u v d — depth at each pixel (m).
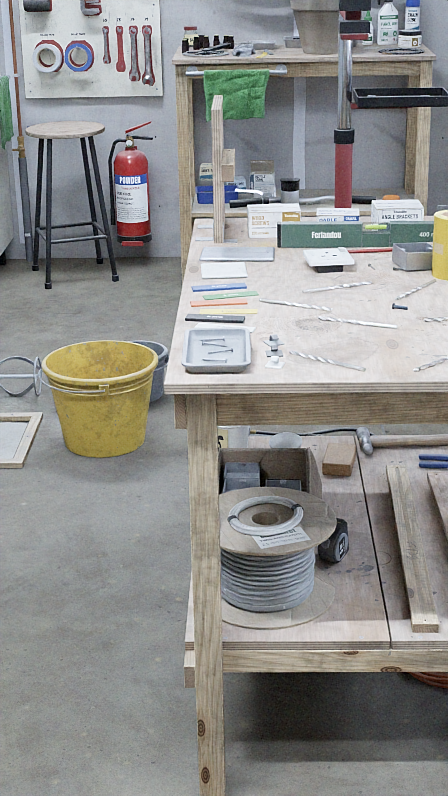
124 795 2.160
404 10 4.980
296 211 2.557
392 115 5.140
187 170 4.818
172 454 3.484
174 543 3.004
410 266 2.319
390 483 2.572
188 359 1.887
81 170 5.263
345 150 3.640
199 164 5.240
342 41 3.529
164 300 4.813
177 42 5.052
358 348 1.941
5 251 5.407
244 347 1.931
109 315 4.654
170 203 5.307
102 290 4.953
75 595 2.788
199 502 1.924
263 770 2.215
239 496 2.242
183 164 4.810
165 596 2.777
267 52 4.768
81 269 5.240
